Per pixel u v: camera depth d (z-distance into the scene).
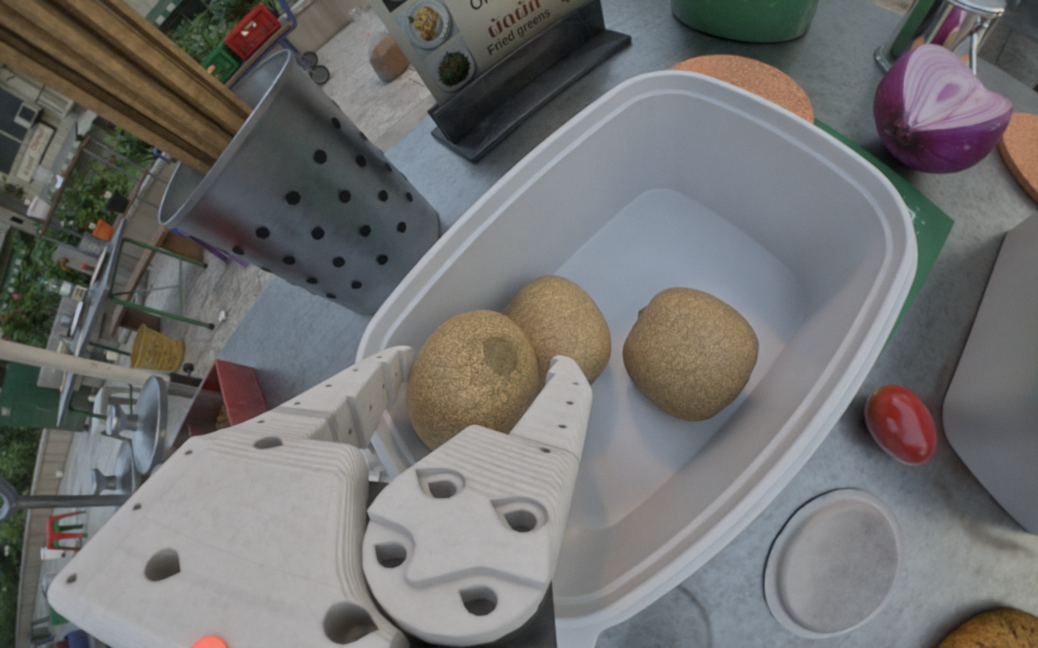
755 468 0.071
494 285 0.142
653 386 0.115
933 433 0.080
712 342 0.102
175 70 0.075
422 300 0.117
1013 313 0.072
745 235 0.145
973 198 0.105
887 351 0.112
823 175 0.088
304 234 0.127
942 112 0.089
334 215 0.132
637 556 0.079
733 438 0.102
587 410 0.078
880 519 0.091
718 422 0.129
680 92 0.108
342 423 0.070
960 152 0.084
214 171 0.083
